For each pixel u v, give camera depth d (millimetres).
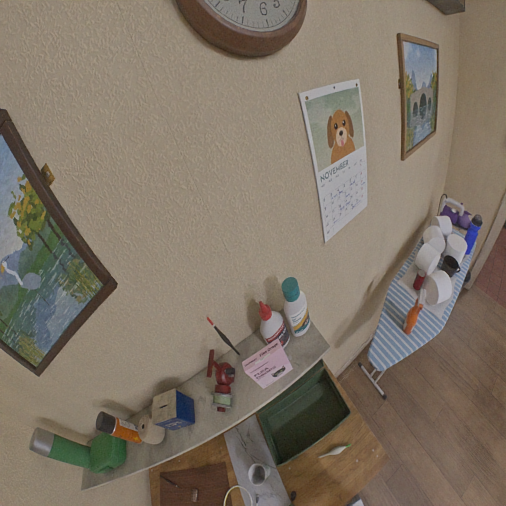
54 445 239
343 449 509
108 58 134
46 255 182
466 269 592
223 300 437
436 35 328
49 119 119
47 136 127
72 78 116
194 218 321
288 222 426
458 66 495
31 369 203
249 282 451
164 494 552
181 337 425
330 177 418
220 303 437
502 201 574
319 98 310
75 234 202
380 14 243
